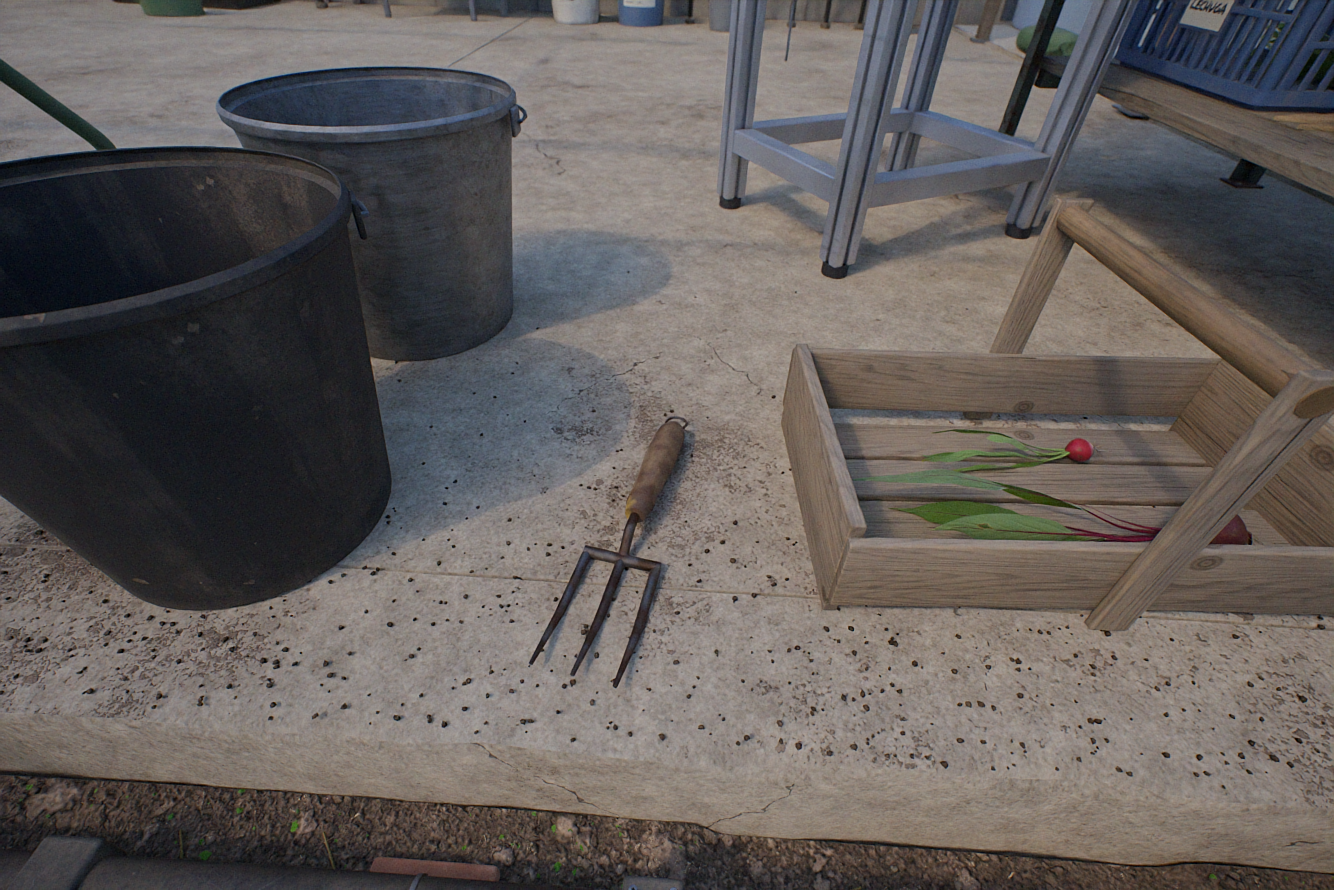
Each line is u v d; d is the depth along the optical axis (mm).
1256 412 583
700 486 599
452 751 414
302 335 393
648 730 419
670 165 1352
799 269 970
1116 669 462
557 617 477
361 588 500
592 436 651
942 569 445
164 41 2305
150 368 331
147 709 422
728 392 716
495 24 2926
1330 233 1136
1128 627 477
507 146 682
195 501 397
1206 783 403
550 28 2873
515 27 2886
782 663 460
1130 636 484
